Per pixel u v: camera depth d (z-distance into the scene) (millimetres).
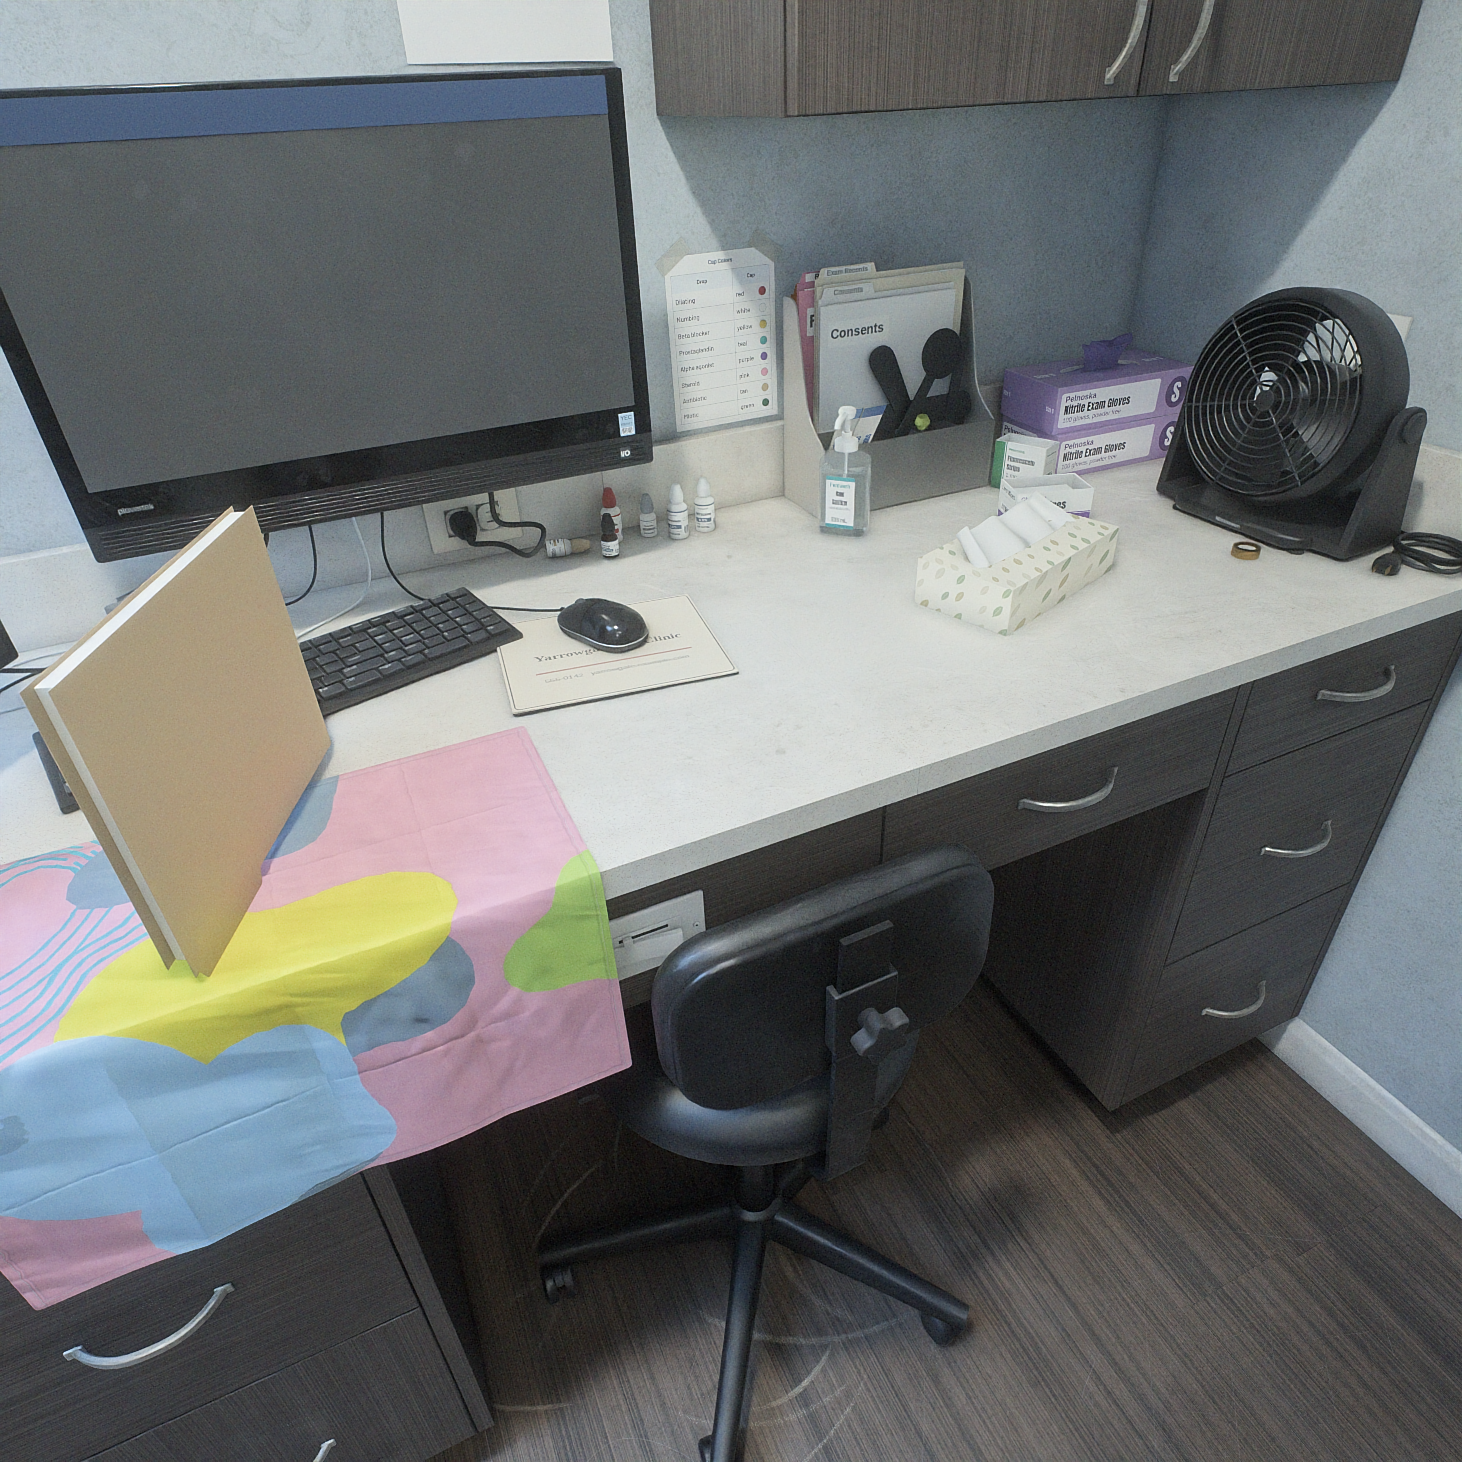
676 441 1262
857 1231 1390
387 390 929
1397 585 1064
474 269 909
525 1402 1225
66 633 1063
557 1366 1258
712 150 1117
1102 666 944
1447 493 1125
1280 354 1141
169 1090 649
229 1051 654
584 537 1265
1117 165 1352
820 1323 1289
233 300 841
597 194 921
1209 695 992
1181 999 1336
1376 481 1061
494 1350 1277
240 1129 692
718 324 1223
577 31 1000
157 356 838
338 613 1097
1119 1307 1292
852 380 1270
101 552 897
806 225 1208
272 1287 837
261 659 736
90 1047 609
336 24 918
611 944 758
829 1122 870
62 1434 818
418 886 715
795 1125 922
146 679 591
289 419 906
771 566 1168
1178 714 986
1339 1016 1487
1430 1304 1281
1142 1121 1518
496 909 695
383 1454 1049
